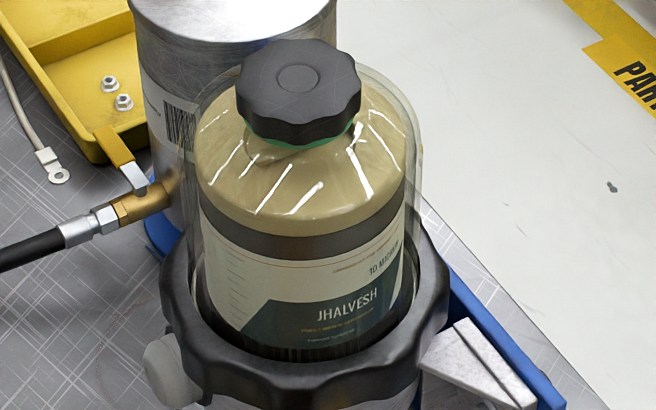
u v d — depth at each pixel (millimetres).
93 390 1297
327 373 869
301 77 808
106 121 1499
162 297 921
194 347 885
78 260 1390
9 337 1335
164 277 918
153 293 1365
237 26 1184
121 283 1373
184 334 890
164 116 1270
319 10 1198
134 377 1306
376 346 881
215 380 888
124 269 1383
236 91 802
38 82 1517
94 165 1467
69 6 1610
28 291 1368
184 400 929
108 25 1561
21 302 1360
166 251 1388
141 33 1229
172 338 935
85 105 1513
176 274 917
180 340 892
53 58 1551
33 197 1441
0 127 1502
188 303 902
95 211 1331
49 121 1506
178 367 923
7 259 1327
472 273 1377
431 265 920
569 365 1310
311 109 790
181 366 924
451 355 939
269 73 808
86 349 1325
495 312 1348
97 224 1331
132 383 1302
